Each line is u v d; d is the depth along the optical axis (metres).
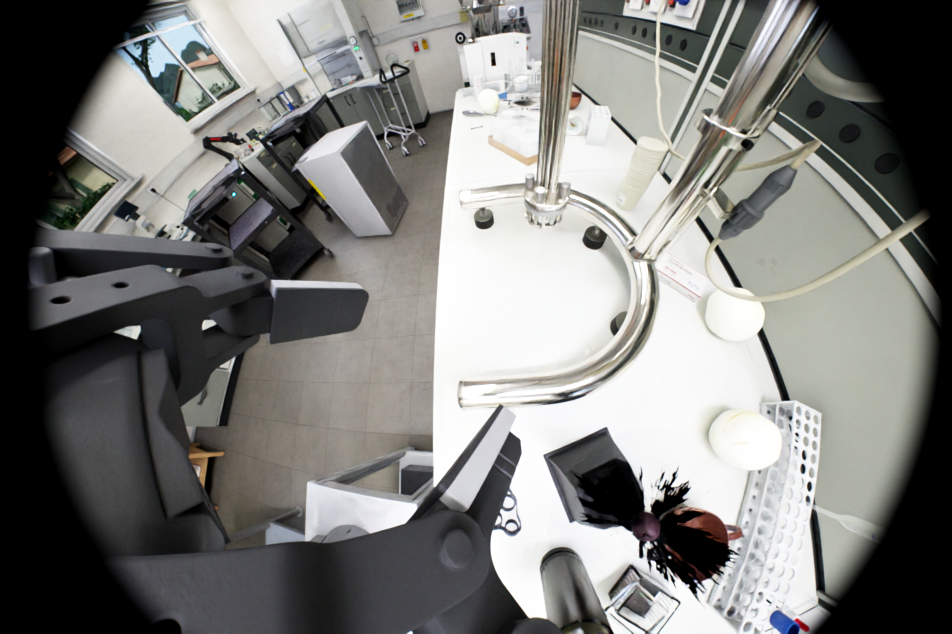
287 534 0.806
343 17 1.476
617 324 0.376
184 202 1.391
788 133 0.204
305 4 1.273
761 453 0.198
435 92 2.846
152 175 1.063
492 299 0.469
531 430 0.355
